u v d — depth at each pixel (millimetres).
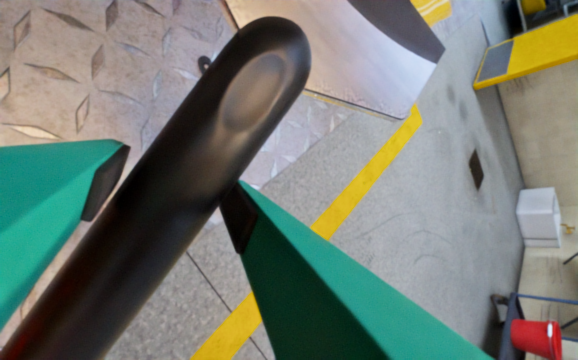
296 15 85
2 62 180
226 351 845
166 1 256
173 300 766
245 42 73
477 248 2326
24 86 186
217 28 287
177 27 260
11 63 183
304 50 78
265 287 54
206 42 278
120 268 66
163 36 250
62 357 65
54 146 52
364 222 1356
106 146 69
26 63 188
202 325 809
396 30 100
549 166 3532
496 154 3023
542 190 3374
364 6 94
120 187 70
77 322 65
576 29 2483
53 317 64
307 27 86
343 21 91
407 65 104
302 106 355
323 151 1222
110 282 65
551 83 3108
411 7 103
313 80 88
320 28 88
